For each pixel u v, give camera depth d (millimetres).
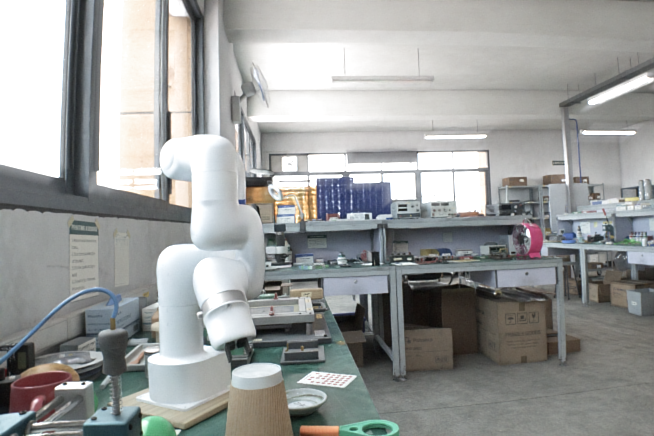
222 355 862
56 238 1217
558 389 2846
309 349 1178
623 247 4907
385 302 4127
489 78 6652
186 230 2764
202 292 752
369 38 4146
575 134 10507
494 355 3529
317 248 3950
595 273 9058
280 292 5265
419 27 4028
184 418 735
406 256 3551
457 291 3793
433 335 3412
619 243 5170
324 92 6926
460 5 4084
